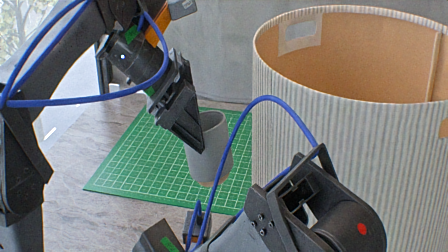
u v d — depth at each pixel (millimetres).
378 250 447
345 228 437
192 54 1601
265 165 795
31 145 557
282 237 445
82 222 1138
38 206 593
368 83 1019
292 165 517
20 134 537
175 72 738
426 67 930
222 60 1564
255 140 827
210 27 1540
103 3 650
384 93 1010
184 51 1604
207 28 1547
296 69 993
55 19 537
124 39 731
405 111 627
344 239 428
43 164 582
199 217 767
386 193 677
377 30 976
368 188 679
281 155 746
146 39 754
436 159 669
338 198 482
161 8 798
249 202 473
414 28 933
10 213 553
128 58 740
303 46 982
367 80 1018
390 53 978
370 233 444
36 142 564
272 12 1465
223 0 1488
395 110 628
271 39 916
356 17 979
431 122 639
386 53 982
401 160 656
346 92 1039
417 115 631
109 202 1198
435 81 918
